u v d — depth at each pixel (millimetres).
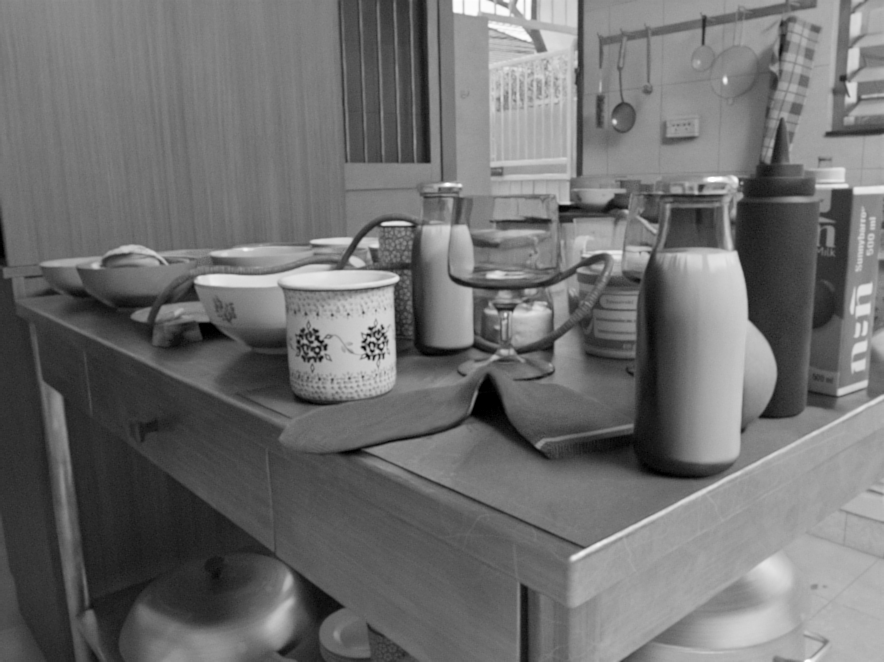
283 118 1544
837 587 1793
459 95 4238
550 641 385
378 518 499
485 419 550
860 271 576
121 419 916
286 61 1531
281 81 1530
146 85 1360
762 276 520
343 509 533
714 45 2675
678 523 404
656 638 772
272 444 568
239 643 1160
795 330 522
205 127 1442
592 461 463
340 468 495
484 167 4435
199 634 1154
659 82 2864
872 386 614
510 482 434
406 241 815
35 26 1232
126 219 1370
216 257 1163
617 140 3048
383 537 497
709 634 765
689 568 463
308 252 1196
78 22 1273
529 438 488
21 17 1217
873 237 580
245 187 1511
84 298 1197
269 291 720
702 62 2719
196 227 1457
